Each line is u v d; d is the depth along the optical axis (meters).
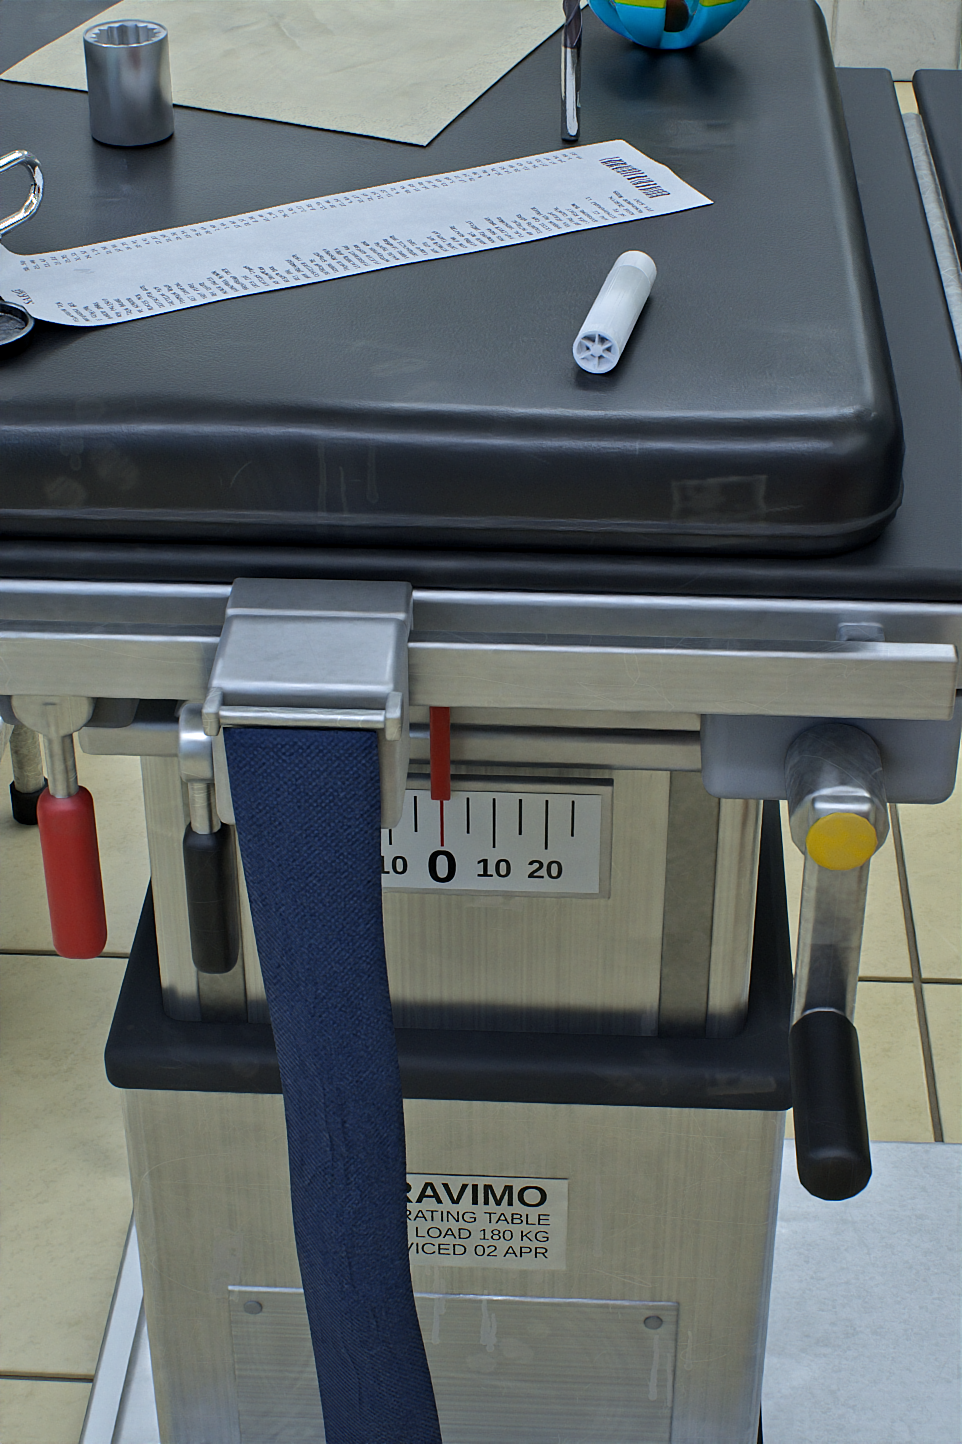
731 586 0.847
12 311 0.886
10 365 0.861
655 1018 1.154
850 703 0.837
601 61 1.109
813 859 0.851
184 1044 1.155
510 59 1.108
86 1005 1.891
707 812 1.088
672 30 1.120
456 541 0.846
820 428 0.825
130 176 1.004
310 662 0.800
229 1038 1.159
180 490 0.839
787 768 0.878
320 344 0.871
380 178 1.000
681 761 1.027
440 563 0.849
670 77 1.092
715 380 0.850
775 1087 1.142
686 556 0.850
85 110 1.061
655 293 0.910
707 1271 1.214
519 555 0.850
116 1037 1.160
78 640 0.839
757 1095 1.145
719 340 0.876
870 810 0.843
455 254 0.937
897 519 0.871
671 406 0.835
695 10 1.143
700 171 1.006
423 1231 1.208
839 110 1.082
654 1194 1.188
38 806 0.917
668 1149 1.172
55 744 0.903
